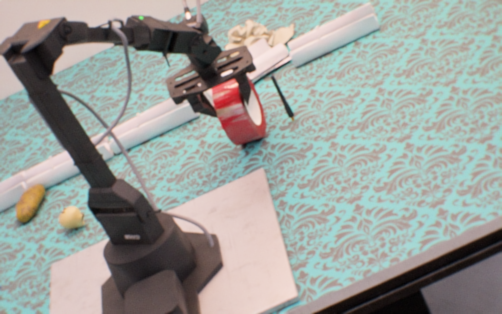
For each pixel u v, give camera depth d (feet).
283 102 7.663
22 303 7.311
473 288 8.775
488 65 7.273
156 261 6.535
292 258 6.518
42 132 9.223
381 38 8.136
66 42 6.172
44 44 6.052
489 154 6.522
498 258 8.926
